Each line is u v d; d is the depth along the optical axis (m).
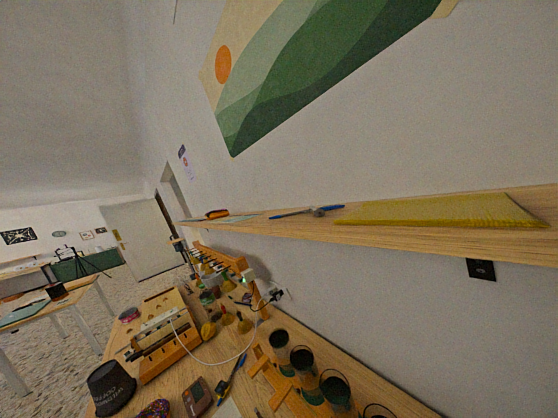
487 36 0.167
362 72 0.249
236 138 0.547
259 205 0.591
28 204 3.851
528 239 0.079
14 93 1.025
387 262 0.323
